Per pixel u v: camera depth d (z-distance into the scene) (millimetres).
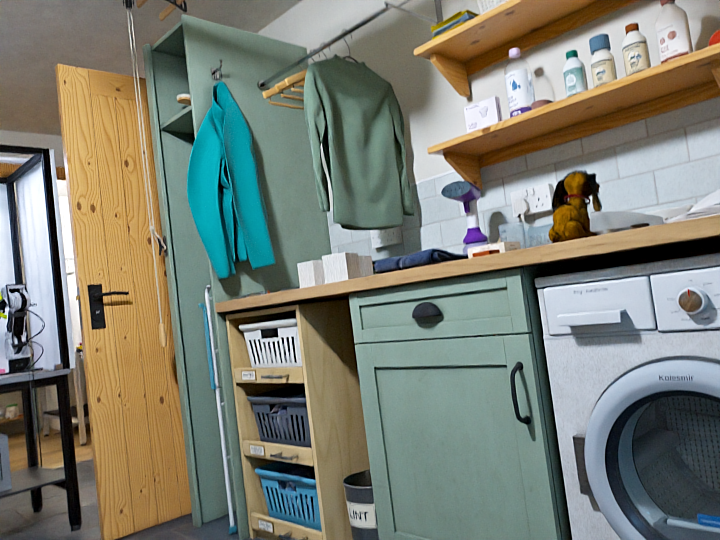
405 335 1686
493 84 2168
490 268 1452
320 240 2795
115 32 2982
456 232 2317
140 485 2585
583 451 1329
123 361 2604
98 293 2523
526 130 1933
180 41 2636
